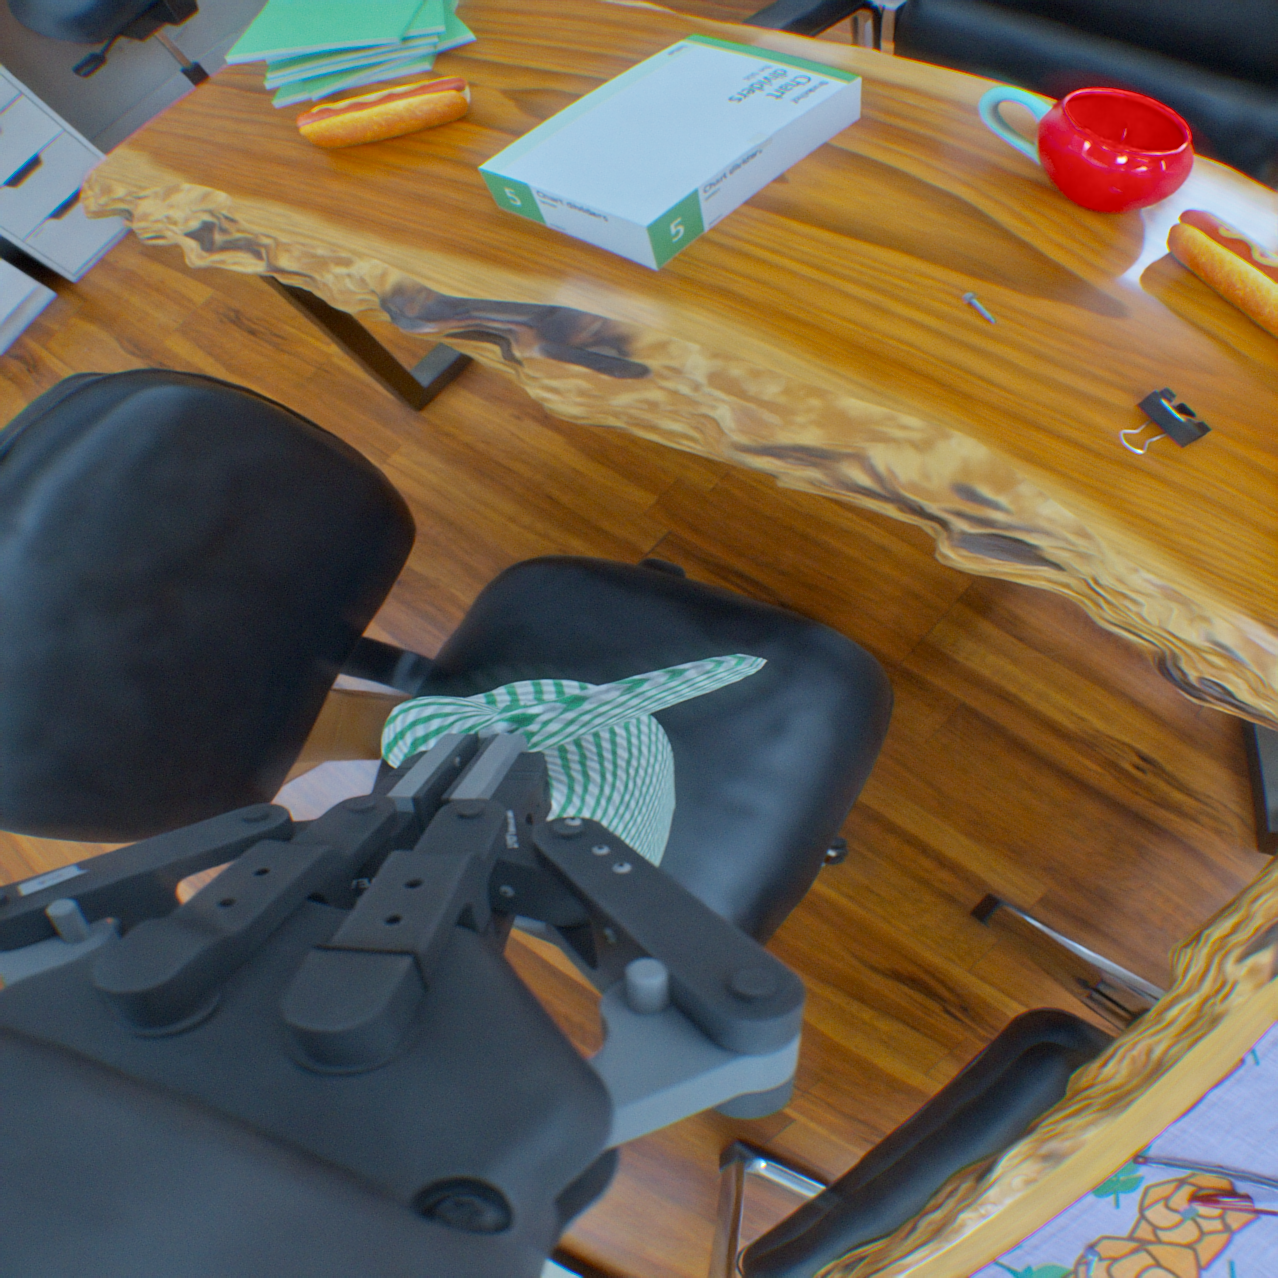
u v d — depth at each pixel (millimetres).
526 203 480
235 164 586
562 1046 78
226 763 562
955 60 669
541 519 1286
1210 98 542
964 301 432
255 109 606
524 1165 61
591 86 526
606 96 458
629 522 1257
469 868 108
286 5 527
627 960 99
